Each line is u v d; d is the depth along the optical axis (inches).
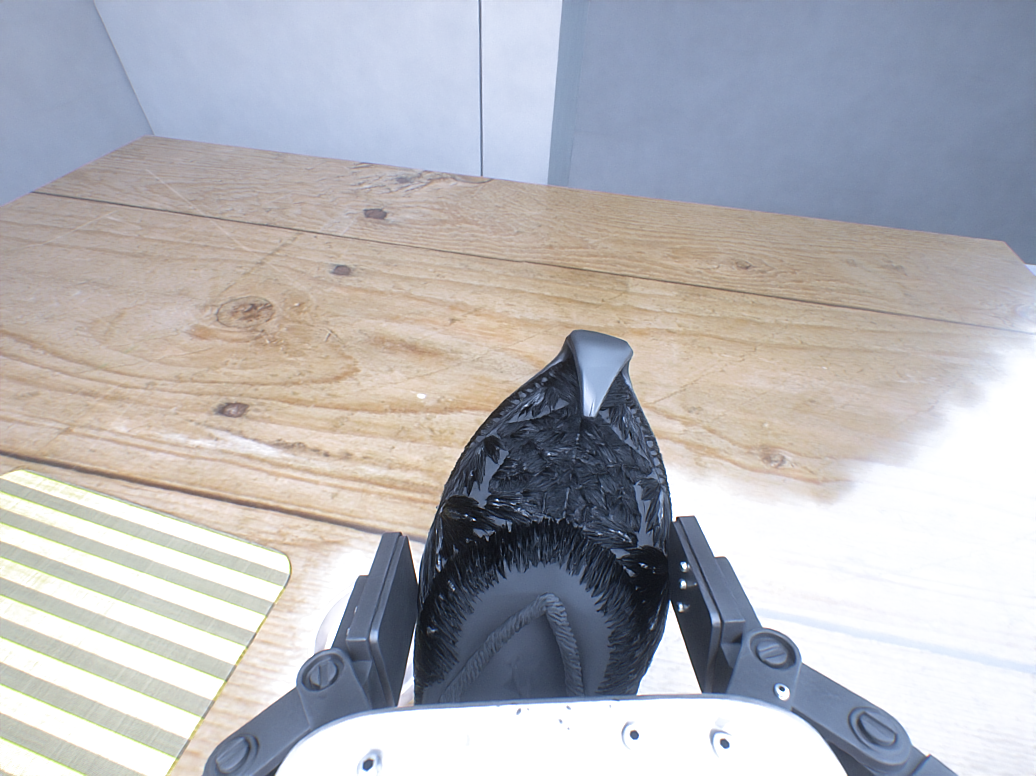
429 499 14.46
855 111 49.91
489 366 18.44
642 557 6.02
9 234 23.33
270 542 13.36
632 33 48.68
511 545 5.67
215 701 10.80
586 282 22.52
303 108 34.12
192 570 12.60
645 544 6.22
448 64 30.67
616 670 5.56
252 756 4.19
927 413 17.68
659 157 56.20
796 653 4.47
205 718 10.58
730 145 54.06
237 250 23.17
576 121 55.11
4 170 28.53
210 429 15.90
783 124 51.80
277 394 17.05
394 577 5.57
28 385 16.88
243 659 11.38
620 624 5.43
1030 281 24.13
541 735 3.46
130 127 35.68
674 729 3.44
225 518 13.79
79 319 19.34
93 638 11.43
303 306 20.47
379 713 3.70
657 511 6.51
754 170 55.39
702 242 25.45
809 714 4.21
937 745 10.78
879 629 12.43
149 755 9.99
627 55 50.01
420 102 32.51
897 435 16.91
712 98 51.30
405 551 6.08
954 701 11.38
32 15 28.71
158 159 29.67
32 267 21.59
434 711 3.67
